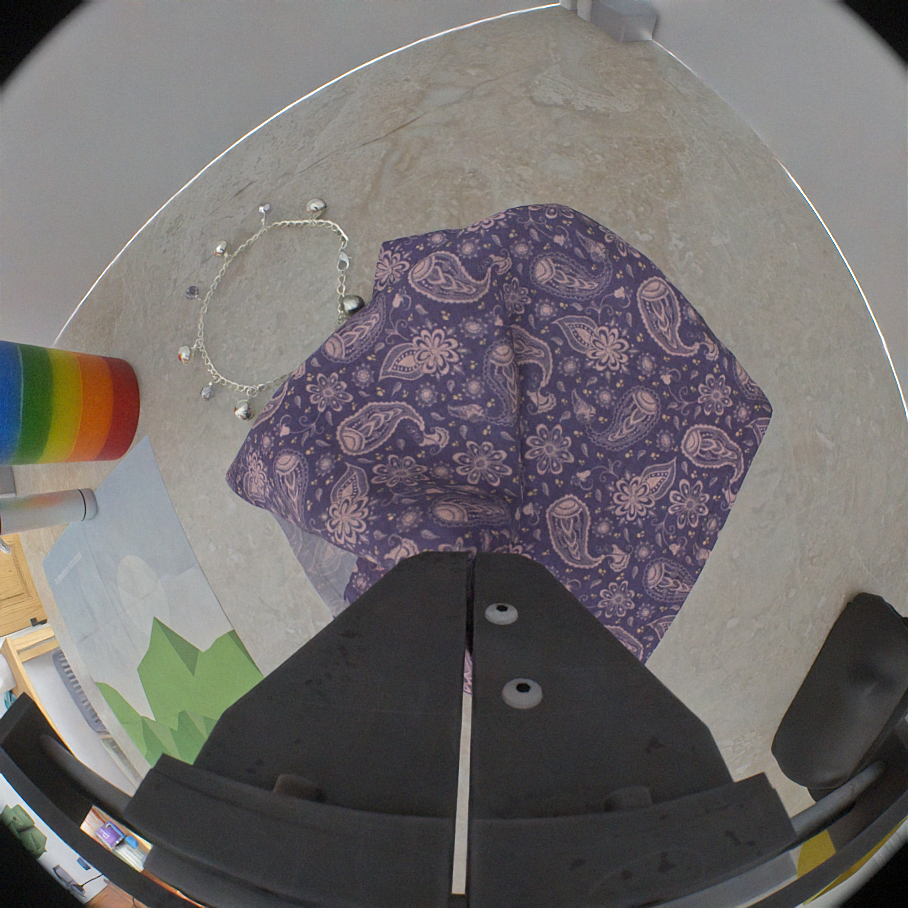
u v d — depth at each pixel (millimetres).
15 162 62
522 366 158
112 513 191
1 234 89
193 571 182
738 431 145
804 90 83
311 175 169
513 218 129
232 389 176
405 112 163
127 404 175
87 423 148
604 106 151
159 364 183
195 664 186
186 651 186
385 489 130
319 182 169
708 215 147
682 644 154
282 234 172
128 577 191
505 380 144
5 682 494
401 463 143
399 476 137
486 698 55
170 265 181
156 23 60
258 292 174
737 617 151
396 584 86
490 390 144
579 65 150
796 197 139
